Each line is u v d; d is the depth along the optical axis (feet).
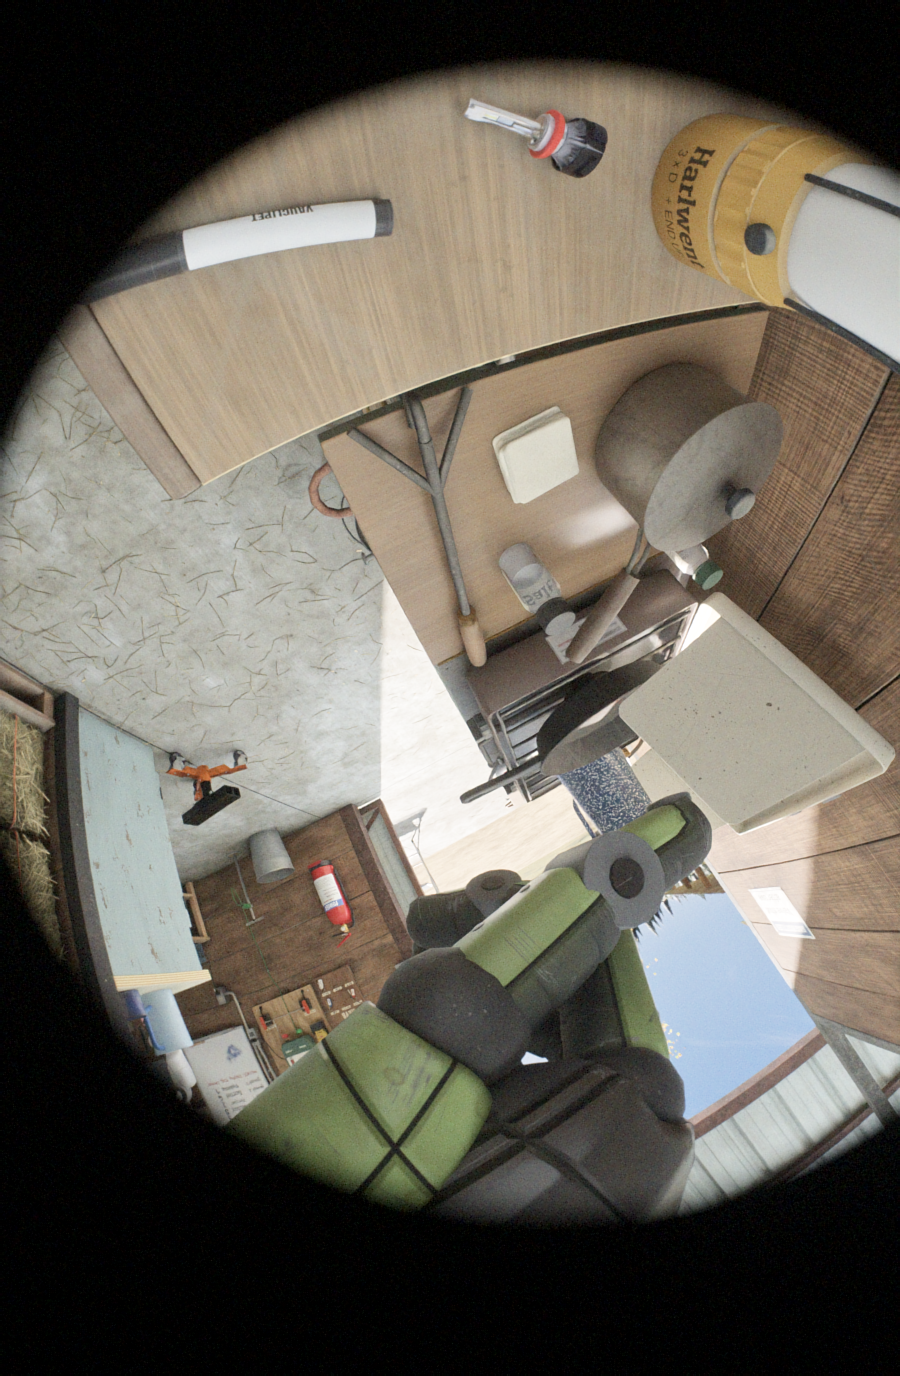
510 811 17.722
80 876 2.684
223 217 0.404
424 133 0.440
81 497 2.523
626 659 2.661
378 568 4.938
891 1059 6.302
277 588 4.359
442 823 14.206
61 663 3.291
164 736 4.872
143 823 4.054
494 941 0.198
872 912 2.608
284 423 0.701
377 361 0.708
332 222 0.457
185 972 3.392
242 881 8.096
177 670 4.310
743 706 1.861
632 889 0.238
